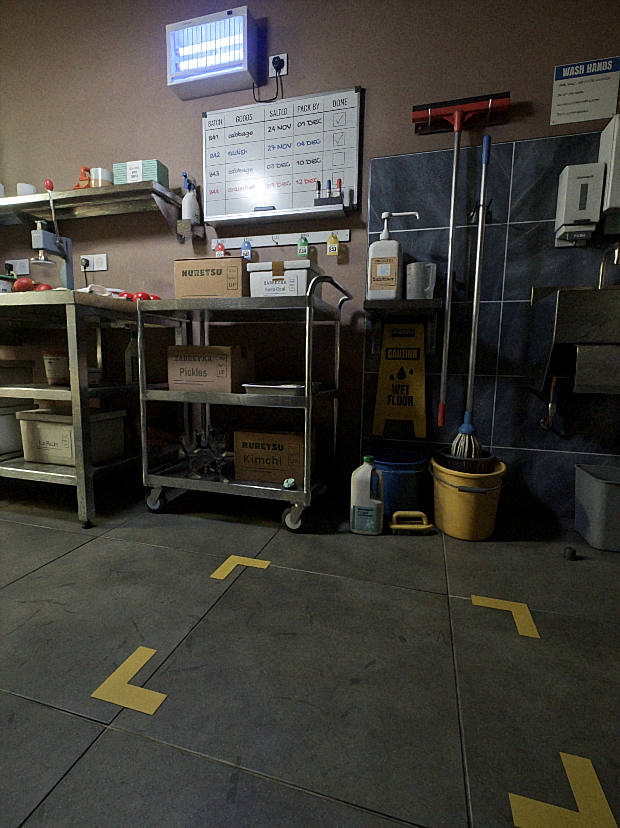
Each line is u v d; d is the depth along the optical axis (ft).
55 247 6.085
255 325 6.443
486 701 2.516
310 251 6.056
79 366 4.656
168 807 1.894
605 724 2.370
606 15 4.750
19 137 7.283
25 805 1.893
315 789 1.985
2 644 2.937
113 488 6.426
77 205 6.679
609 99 4.829
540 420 5.427
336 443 6.067
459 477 4.630
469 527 4.701
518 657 2.896
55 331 7.576
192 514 5.421
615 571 4.121
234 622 3.226
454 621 3.285
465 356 5.595
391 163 5.567
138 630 3.112
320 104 5.713
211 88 6.030
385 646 2.984
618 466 5.237
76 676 2.656
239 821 1.842
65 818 1.842
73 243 7.229
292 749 2.186
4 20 7.078
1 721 2.322
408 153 5.490
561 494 5.464
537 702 2.515
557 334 4.222
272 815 1.868
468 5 5.123
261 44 5.897
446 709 2.453
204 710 2.418
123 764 2.090
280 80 5.882
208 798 1.936
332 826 1.828
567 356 4.527
